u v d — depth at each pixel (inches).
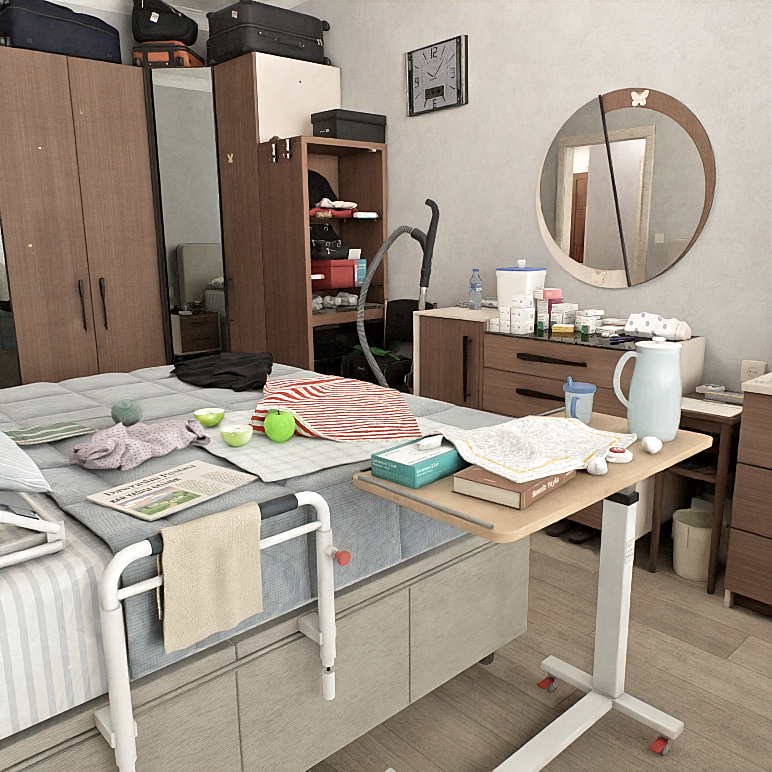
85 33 152.90
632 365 99.58
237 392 93.62
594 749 69.42
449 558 70.76
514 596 79.88
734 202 104.51
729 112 103.14
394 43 150.61
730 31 101.40
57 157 152.10
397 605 66.49
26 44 145.68
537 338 111.21
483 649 77.30
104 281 162.90
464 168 141.59
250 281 162.84
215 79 160.68
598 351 103.28
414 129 150.11
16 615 43.20
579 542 114.58
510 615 79.92
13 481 46.36
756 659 83.63
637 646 86.47
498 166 135.30
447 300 150.58
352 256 159.06
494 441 56.22
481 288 131.97
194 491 56.46
